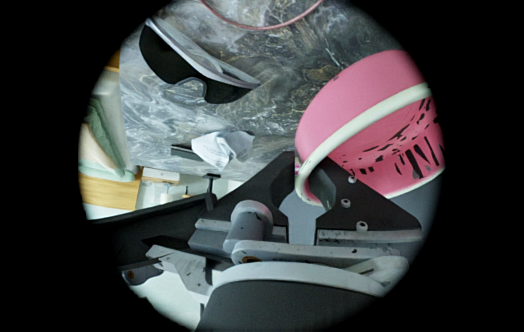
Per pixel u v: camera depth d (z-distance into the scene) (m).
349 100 0.083
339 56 0.161
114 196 1.883
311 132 0.106
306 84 0.203
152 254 0.064
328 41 0.146
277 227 0.064
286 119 0.280
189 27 0.133
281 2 0.114
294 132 0.323
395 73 0.070
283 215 0.068
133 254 0.069
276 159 0.120
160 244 0.069
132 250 0.069
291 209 0.645
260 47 0.156
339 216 0.064
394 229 0.053
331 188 0.088
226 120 0.285
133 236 0.072
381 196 0.070
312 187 0.115
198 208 0.083
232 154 0.342
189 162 0.514
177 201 0.075
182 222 0.081
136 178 2.102
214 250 0.061
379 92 0.071
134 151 0.426
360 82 0.081
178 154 0.406
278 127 0.306
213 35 0.143
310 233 0.551
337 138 0.076
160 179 1.988
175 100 0.233
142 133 0.328
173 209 0.078
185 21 0.127
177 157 0.470
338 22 0.126
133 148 0.406
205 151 0.342
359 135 0.163
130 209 1.960
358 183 0.081
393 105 0.059
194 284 0.052
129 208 1.956
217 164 0.344
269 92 0.219
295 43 0.151
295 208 0.630
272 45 0.154
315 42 0.148
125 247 0.070
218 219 0.070
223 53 0.162
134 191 2.046
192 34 0.140
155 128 0.309
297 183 0.114
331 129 0.089
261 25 0.134
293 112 0.261
